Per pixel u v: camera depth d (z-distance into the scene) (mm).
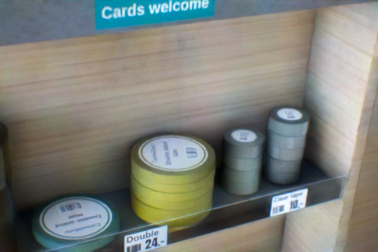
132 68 775
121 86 779
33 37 572
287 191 863
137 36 759
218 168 903
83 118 776
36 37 574
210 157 787
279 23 843
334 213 904
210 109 856
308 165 923
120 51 758
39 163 776
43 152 772
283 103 909
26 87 725
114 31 605
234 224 817
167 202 766
